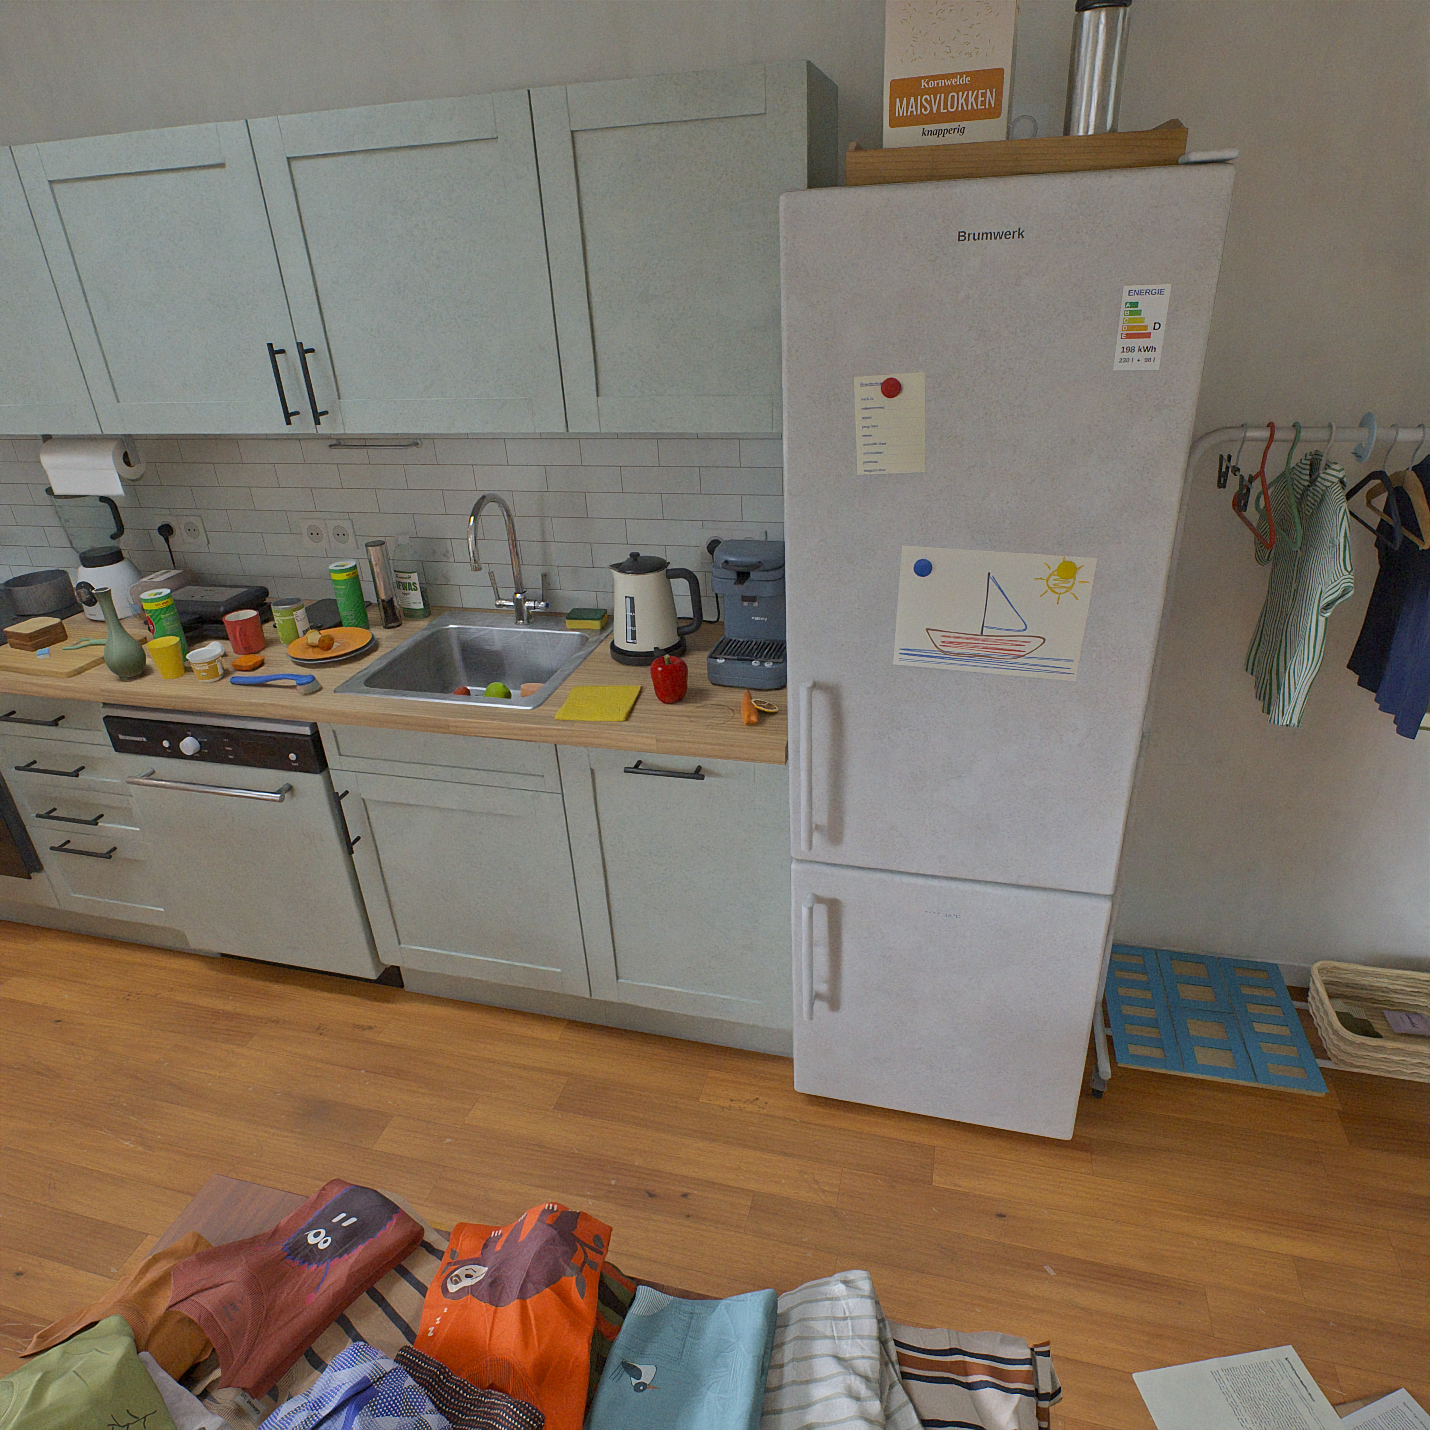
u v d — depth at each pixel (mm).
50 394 2206
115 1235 1920
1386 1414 1518
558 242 1742
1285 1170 1926
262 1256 995
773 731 1823
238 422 2095
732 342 1747
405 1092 2220
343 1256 999
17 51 2204
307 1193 1988
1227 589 2022
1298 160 1671
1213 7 1611
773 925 2013
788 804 1867
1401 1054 1959
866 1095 2059
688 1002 2181
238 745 2173
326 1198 1101
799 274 1368
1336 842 2204
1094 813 1620
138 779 2238
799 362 1422
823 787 1741
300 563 2635
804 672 1648
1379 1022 2129
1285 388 1830
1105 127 1334
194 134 1833
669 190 1661
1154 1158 1967
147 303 2033
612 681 2071
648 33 1851
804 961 1859
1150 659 1480
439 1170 2025
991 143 1301
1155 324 1277
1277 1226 1819
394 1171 2027
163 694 2135
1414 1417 1511
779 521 2215
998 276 1302
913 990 1895
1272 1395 1554
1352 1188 1882
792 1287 1760
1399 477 1624
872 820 1744
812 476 1493
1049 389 1348
